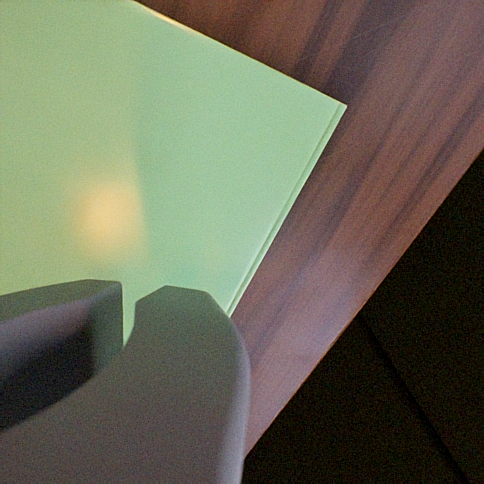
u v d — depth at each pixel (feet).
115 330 0.367
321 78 0.427
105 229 0.490
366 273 0.584
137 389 0.167
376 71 0.425
